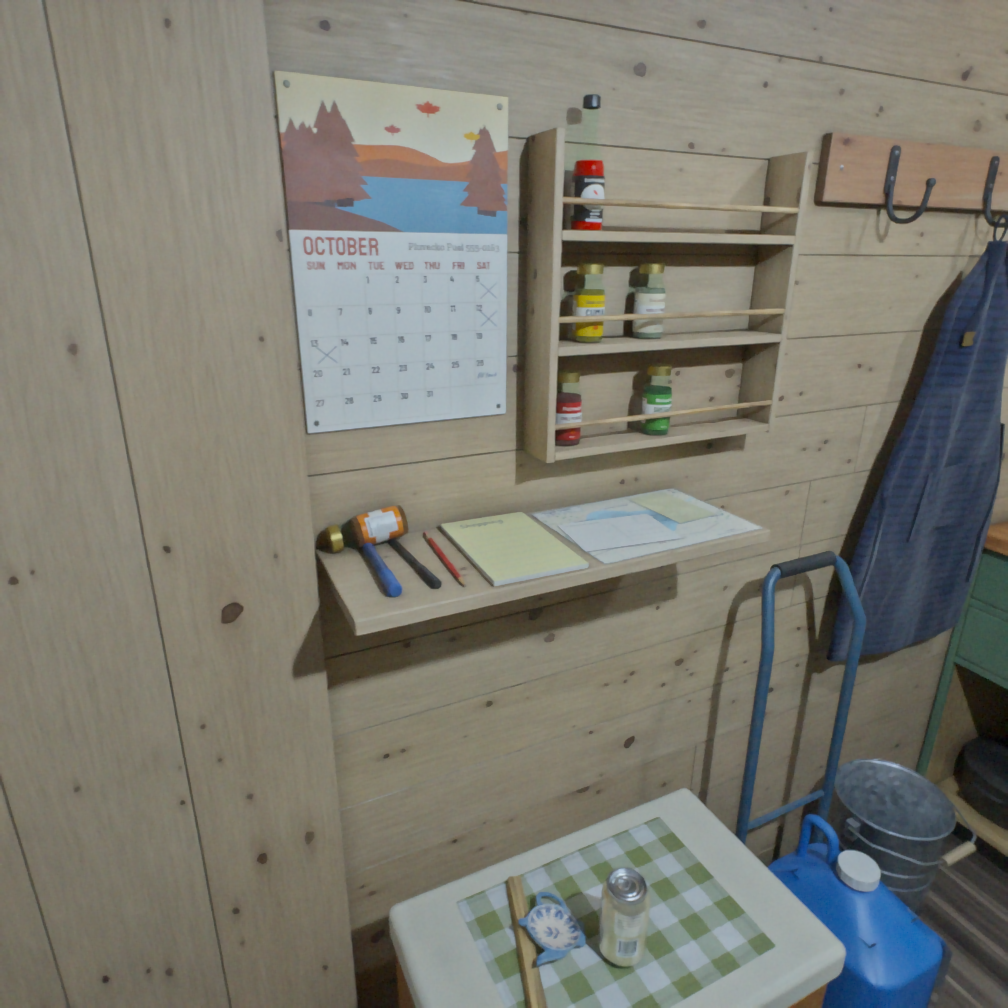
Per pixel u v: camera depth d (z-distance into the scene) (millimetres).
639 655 1274
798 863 1345
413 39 789
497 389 969
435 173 841
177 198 651
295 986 1019
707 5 936
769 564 1359
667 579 1245
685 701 1375
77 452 679
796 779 1651
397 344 886
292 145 764
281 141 758
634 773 1374
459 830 1207
